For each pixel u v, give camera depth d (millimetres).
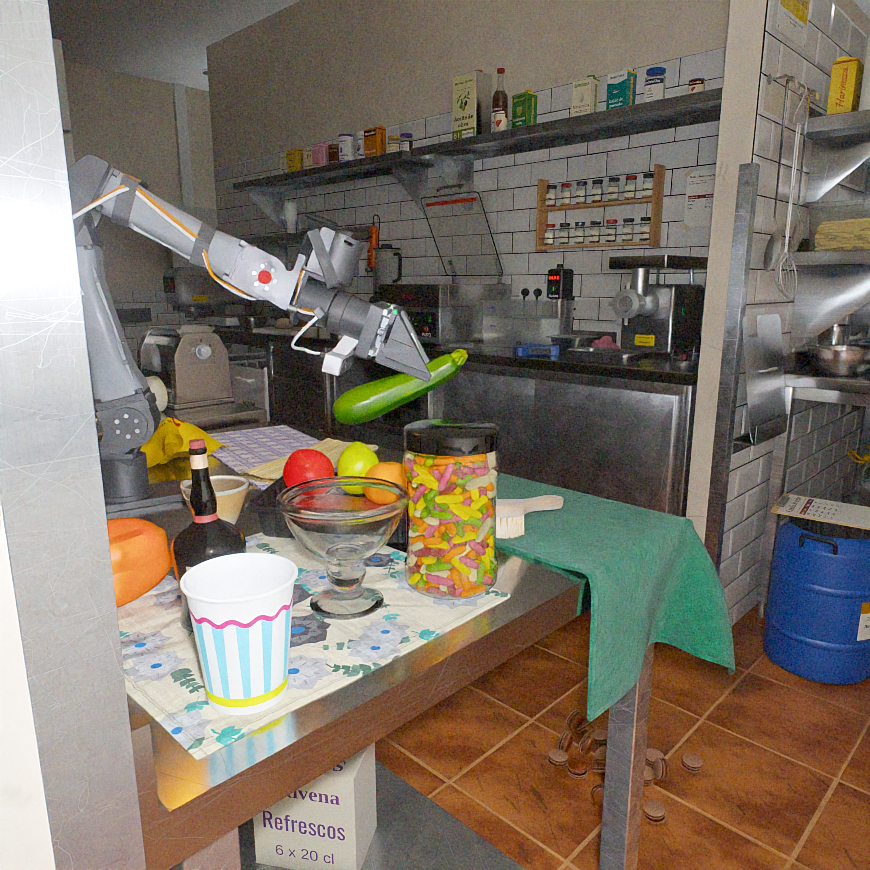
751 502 2312
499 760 1716
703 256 2728
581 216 3081
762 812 1546
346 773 1065
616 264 2530
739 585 2355
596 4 2880
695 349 2686
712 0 2561
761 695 1985
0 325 282
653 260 2428
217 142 5123
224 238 871
